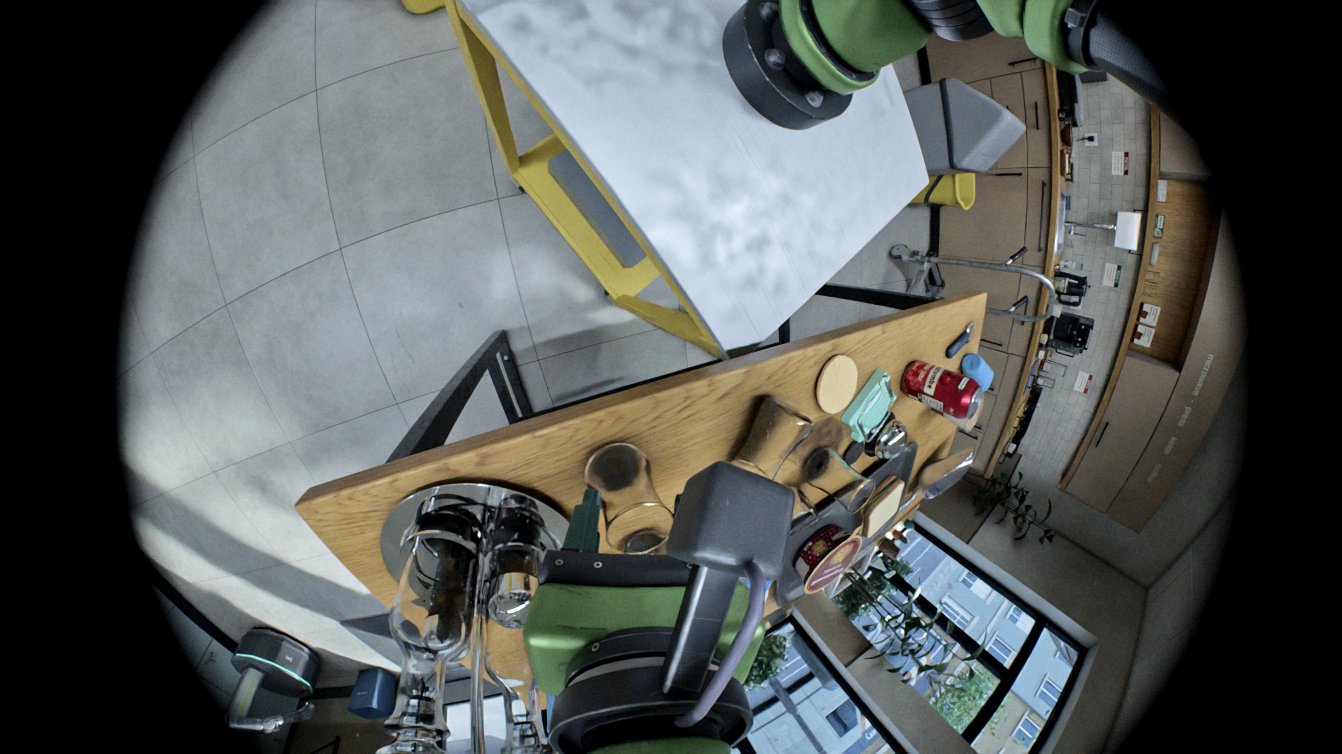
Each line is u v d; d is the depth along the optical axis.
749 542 0.061
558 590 0.105
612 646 0.081
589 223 0.803
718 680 0.050
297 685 0.676
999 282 1.430
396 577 0.204
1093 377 1.215
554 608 0.095
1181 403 0.593
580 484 0.269
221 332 0.475
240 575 0.627
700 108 0.254
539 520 0.250
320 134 0.481
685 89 0.241
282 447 0.702
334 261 0.657
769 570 0.059
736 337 0.367
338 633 0.979
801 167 0.321
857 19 0.141
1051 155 0.856
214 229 0.364
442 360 0.940
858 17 0.139
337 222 0.621
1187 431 0.558
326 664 0.967
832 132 0.319
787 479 0.394
